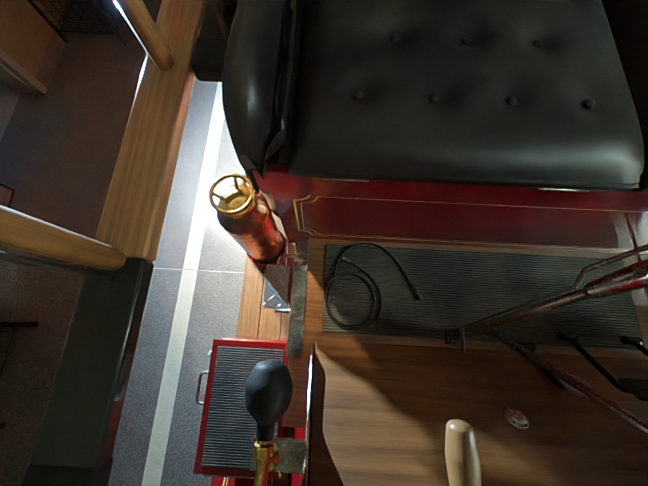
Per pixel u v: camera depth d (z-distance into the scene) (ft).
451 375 2.436
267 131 1.346
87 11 8.304
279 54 1.462
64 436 0.976
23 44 6.907
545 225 2.320
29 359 5.645
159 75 1.417
